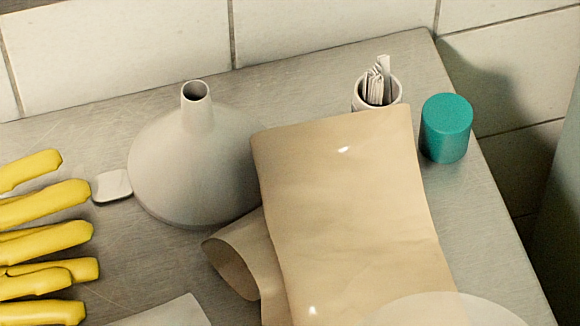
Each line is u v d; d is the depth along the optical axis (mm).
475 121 1122
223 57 962
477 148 934
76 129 946
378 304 833
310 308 826
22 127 947
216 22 929
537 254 1213
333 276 837
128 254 891
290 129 880
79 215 908
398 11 974
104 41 913
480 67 1060
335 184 869
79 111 954
